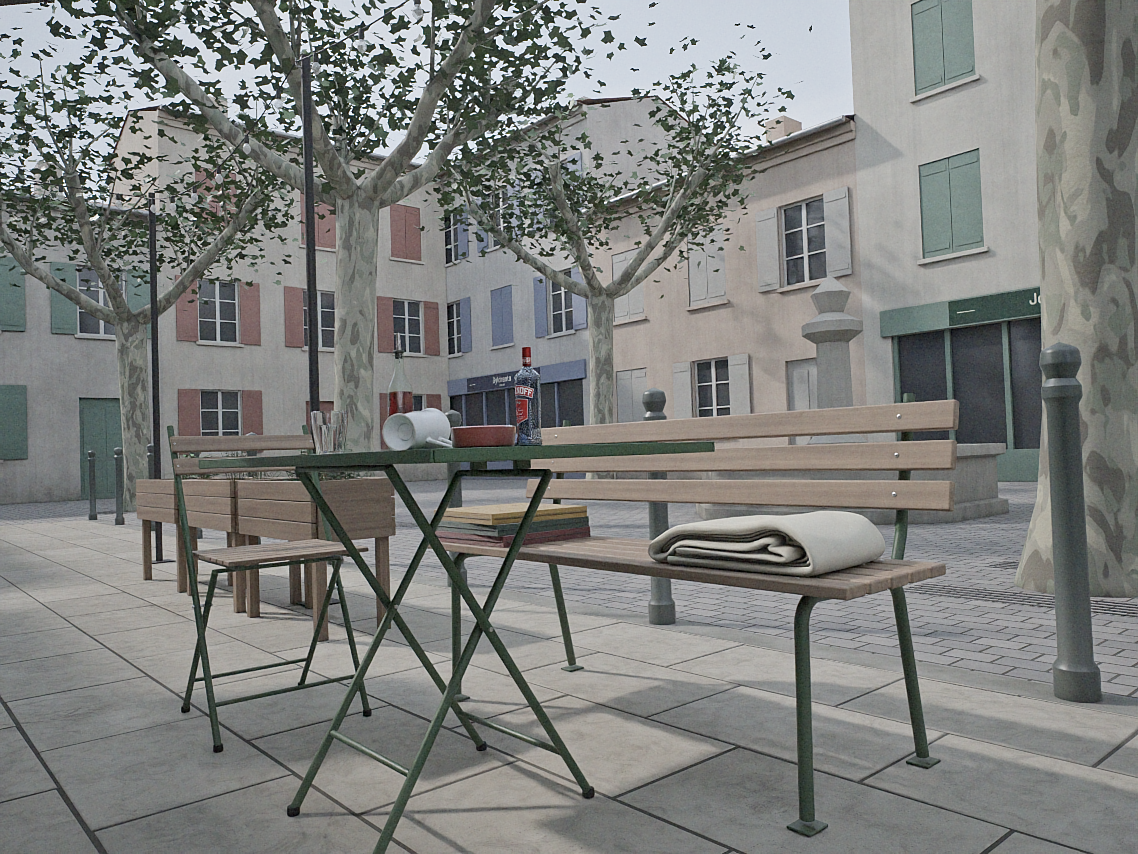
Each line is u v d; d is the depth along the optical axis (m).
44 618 3.926
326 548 2.222
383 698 2.432
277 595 4.374
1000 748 1.869
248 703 2.426
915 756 1.822
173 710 2.381
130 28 8.667
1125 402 3.586
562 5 8.545
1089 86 3.598
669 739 2.004
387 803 1.693
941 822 1.520
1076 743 1.884
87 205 15.102
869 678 2.458
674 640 3.031
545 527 2.299
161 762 1.966
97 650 3.206
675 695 2.356
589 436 2.555
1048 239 3.760
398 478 1.428
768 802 1.632
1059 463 2.209
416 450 1.153
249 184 12.705
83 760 1.998
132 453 13.122
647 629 3.236
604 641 3.058
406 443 1.484
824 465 1.914
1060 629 2.213
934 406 1.745
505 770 1.846
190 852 1.506
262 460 1.586
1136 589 3.539
